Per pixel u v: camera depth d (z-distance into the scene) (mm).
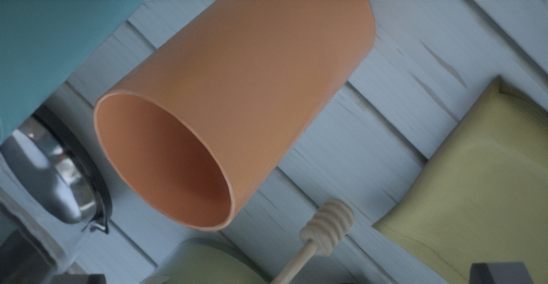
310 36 515
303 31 514
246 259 765
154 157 540
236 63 493
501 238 589
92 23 604
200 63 490
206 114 477
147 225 812
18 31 571
